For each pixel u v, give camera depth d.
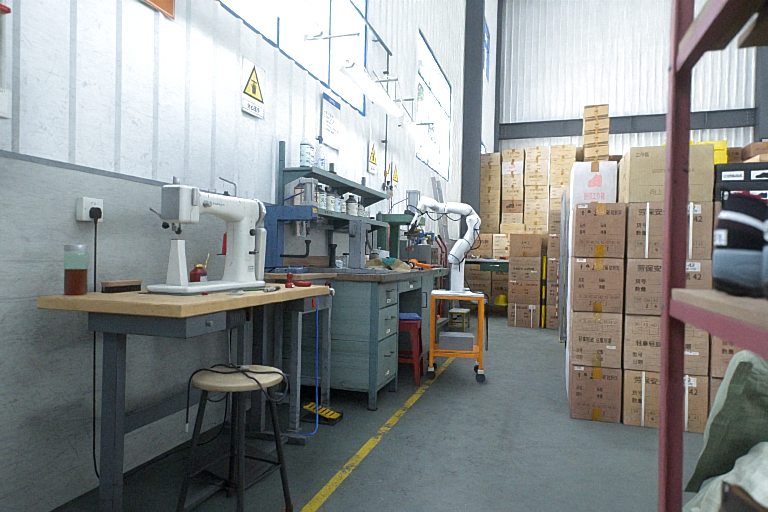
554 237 6.535
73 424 1.859
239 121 2.796
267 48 3.091
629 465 2.275
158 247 2.236
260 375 1.717
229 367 1.810
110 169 2.007
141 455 2.174
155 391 2.241
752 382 1.218
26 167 1.672
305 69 3.609
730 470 1.325
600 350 2.864
